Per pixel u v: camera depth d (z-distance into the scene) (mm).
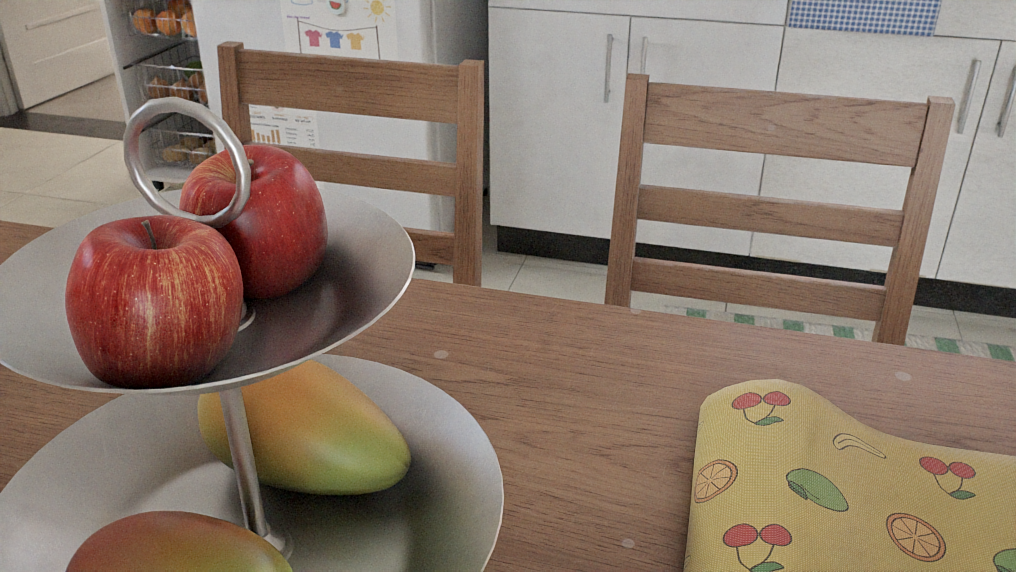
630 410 718
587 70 2178
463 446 579
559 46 2167
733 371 764
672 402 727
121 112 3636
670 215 1144
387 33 2109
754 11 2008
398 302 863
